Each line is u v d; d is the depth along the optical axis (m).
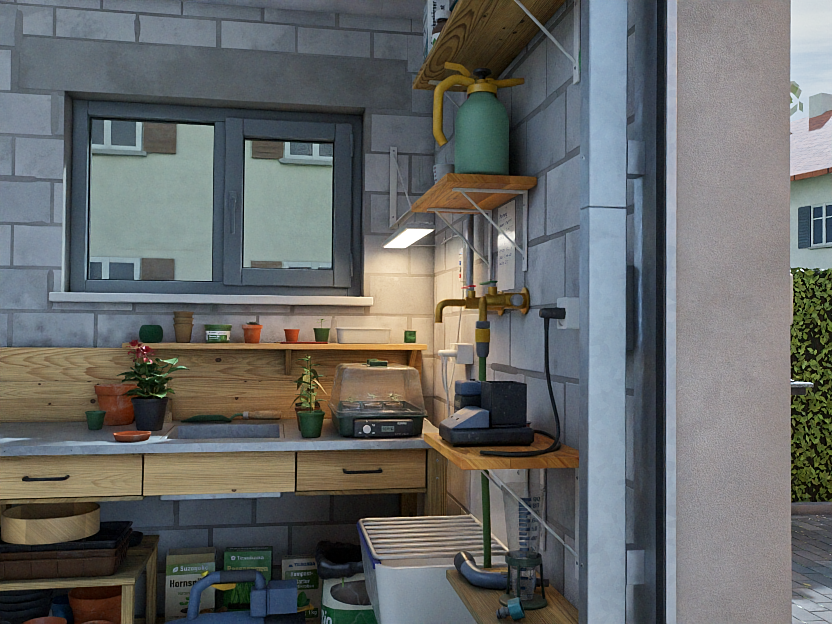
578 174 1.546
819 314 5.552
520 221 1.912
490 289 1.838
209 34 2.839
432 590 1.786
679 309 1.171
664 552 1.149
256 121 2.941
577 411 1.537
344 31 2.919
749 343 1.188
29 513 2.392
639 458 1.233
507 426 1.574
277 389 2.811
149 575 2.663
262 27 2.870
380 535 2.205
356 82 2.922
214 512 2.808
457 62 1.997
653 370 1.191
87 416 2.490
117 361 2.724
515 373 1.935
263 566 2.677
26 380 2.675
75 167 2.854
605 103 1.217
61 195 2.746
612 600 1.202
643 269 1.228
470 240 2.266
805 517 5.273
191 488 2.237
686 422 1.169
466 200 2.007
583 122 1.234
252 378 2.798
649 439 1.201
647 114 1.221
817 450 5.528
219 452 2.223
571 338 1.573
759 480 1.186
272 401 2.807
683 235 1.174
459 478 2.509
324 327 2.885
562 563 1.607
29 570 2.207
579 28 1.544
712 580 1.171
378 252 2.923
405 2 2.893
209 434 2.633
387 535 1.994
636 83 1.261
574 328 1.473
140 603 2.762
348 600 2.379
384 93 2.939
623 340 1.214
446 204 2.074
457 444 1.542
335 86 2.909
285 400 2.815
